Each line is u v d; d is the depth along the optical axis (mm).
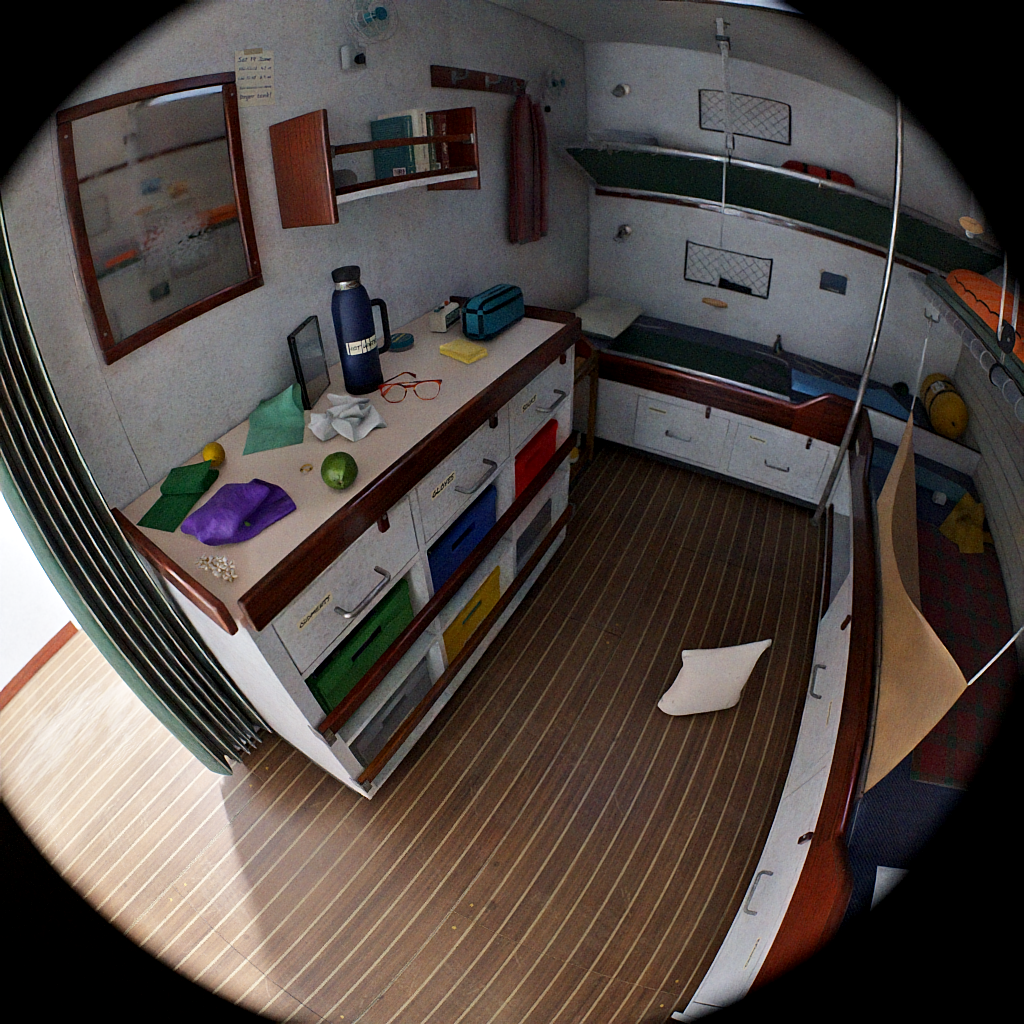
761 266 2056
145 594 904
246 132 790
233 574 700
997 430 1179
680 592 1736
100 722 1312
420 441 900
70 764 1146
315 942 843
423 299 1512
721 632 1578
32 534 609
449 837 1119
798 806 870
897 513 896
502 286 1363
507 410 1183
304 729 935
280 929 860
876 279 1724
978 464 1325
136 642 856
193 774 1220
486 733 1374
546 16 1342
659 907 896
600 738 1332
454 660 1318
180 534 788
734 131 1713
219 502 767
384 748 1116
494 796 1214
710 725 1314
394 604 1059
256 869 1000
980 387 1358
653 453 2351
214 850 1026
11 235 464
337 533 756
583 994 719
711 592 1720
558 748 1320
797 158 1623
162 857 968
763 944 555
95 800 1064
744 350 2190
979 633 826
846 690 935
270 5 636
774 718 1289
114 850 939
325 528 735
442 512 1062
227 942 792
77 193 536
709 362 2069
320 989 724
